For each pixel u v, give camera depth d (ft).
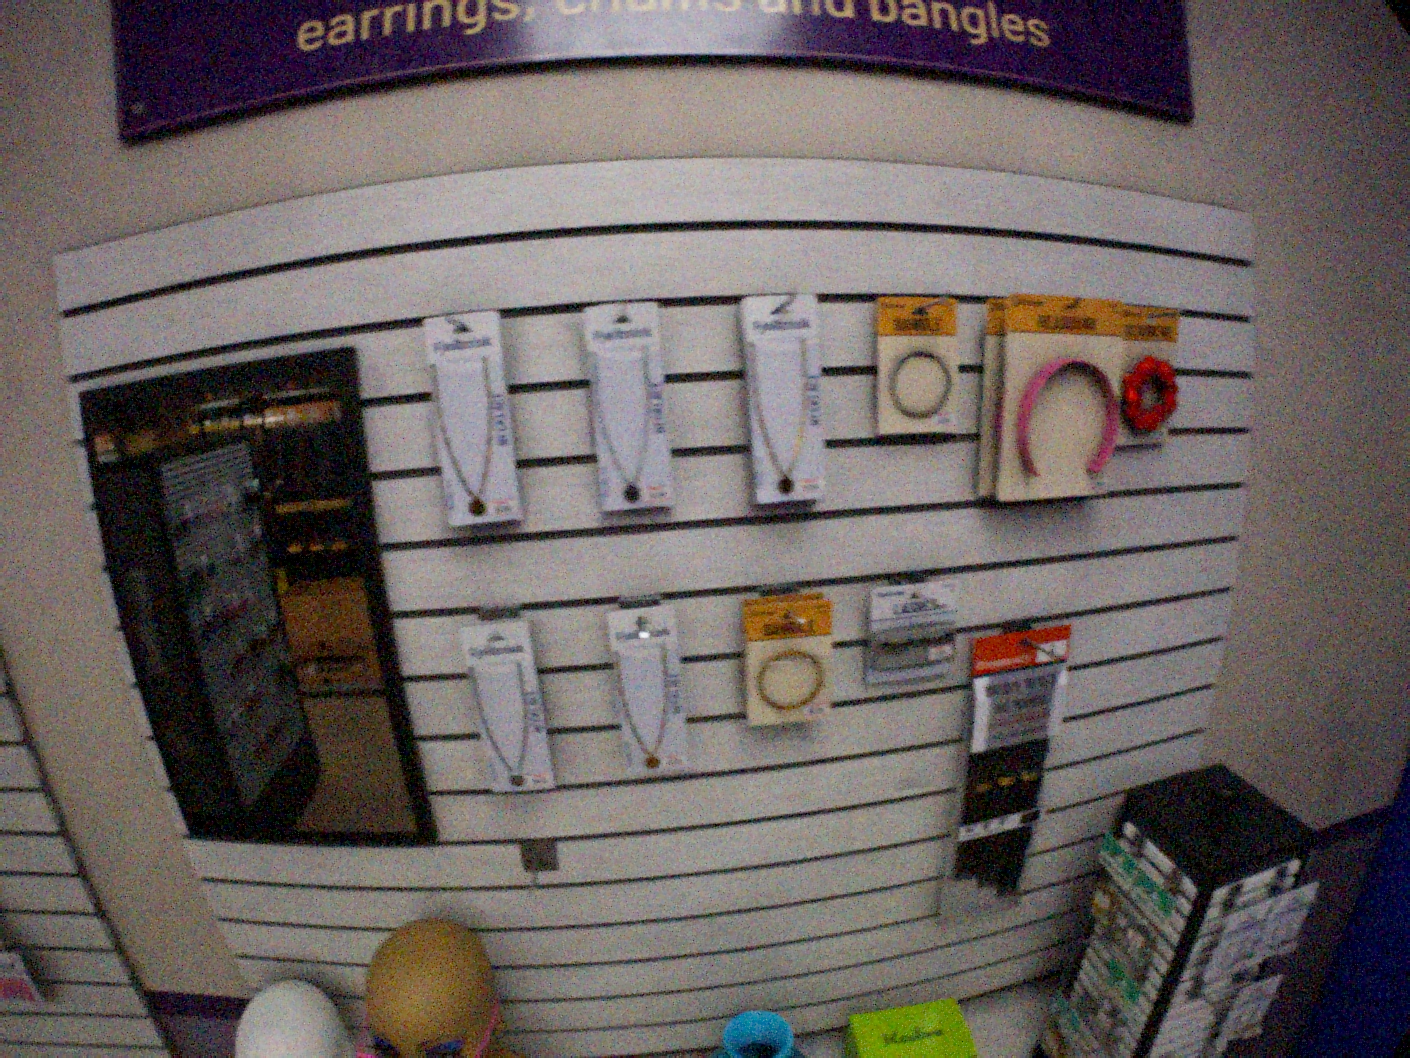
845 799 2.764
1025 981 3.309
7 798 2.397
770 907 2.907
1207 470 2.616
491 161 2.147
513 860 2.678
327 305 2.138
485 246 2.156
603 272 2.215
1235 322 2.479
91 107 1.892
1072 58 2.171
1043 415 2.240
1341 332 2.616
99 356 2.058
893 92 2.214
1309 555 2.876
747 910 2.898
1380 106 2.372
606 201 2.163
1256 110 2.328
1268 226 2.457
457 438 2.145
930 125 2.253
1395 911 3.412
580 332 2.252
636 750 2.520
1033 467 2.222
